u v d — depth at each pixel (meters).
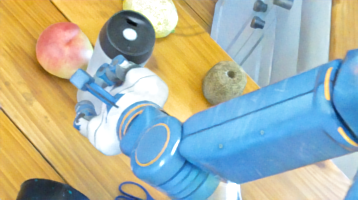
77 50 1.050
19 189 0.993
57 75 1.071
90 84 0.798
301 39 1.429
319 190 1.156
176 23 1.171
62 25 1.058
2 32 1.106
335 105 0.552
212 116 0.669
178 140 0.685
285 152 0.614
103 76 0.893
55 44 1.042
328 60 1.270
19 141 1.028
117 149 0.823
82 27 1.159
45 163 1.024
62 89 1.092
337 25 1.288
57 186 0.906
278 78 1.487
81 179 1.030
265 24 1.692
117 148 0.822
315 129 0.577
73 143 1.054
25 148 1.025
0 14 1.120
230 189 1.047
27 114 1.052
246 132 0.621
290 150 0.610
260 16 1.756
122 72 0.859
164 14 1.143
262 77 1.585
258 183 1.125
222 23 2.112
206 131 0.663
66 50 1.043
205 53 1.216
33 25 1.131
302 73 0.609
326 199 1.152
